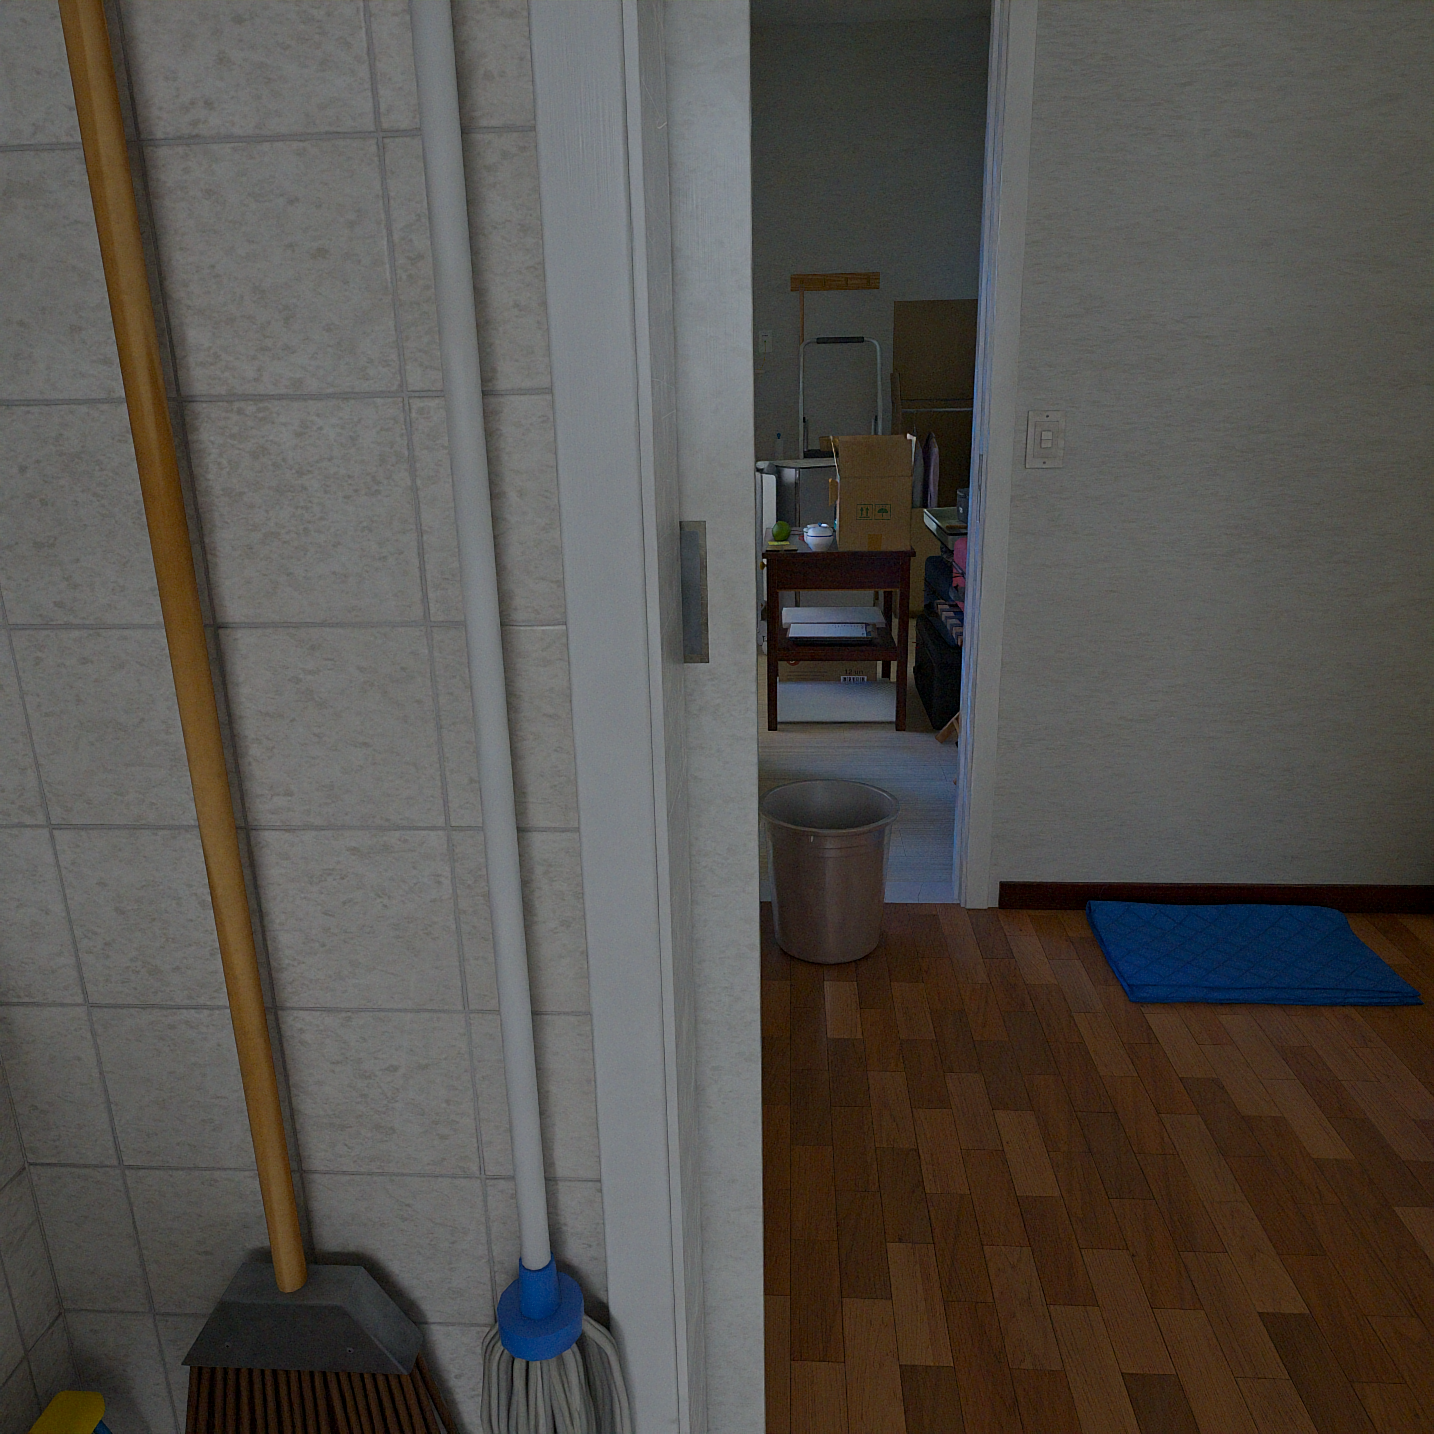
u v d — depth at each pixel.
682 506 0.884
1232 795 2.516
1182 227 2.181
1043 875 2.603
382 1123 0.875
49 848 0.822
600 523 0.711
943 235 5.793
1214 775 2.505
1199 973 2.282
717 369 0.852
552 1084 0.854
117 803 0.807
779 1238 1.627
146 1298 0.944
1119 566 2.382
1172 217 2.177
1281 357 2.239
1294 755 2.479
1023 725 2.499
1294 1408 1.343
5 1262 0.886
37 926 0.842
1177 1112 1.886
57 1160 0.907
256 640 0.764
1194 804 2.528
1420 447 2.272
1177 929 2.467
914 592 5.737
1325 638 2.399
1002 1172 1.753
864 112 5.649
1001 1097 1.936
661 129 0.753
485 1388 0.873
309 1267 0.884
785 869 2.342
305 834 0.805
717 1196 1.078
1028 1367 1.406
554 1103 0.859
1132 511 2.346
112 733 0.791
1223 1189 1.706
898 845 2.995
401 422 0.714
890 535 3.768
